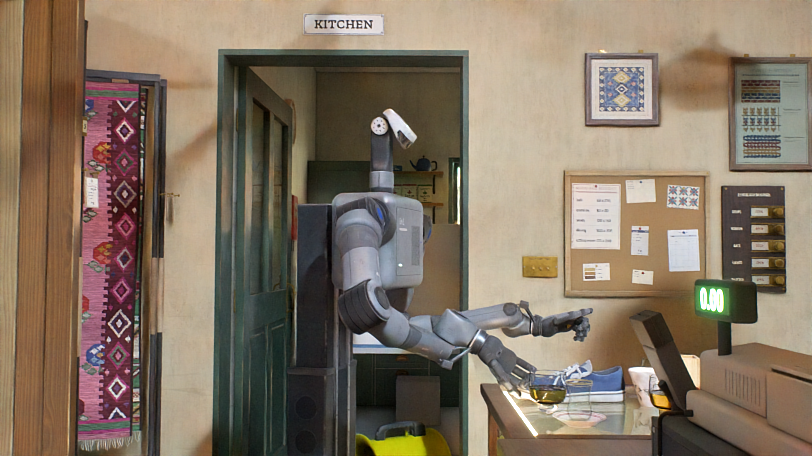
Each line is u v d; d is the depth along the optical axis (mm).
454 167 6500
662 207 3226
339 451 2072
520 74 3261
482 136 3250
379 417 5035
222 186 3249
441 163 6439
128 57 3264
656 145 3249
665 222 3223
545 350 3213
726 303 1032
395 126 2017
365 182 5929
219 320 3218
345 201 1955
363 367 5870
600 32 3269
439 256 4116
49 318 2108
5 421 2121
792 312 3220
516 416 1732
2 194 2147
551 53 3265
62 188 2122
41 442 2118
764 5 3274
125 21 3270
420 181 6433
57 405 2098
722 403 1024
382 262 1918
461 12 3272
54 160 2126
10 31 2166
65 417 2096
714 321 3218
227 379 3355
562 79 3260
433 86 6466
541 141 3249
